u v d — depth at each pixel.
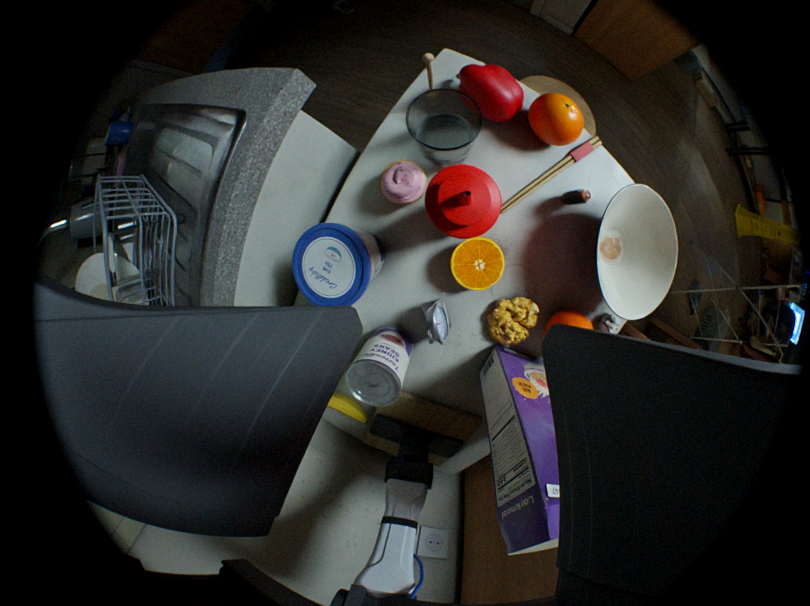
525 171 0.252
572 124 0.162
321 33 0.561
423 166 0.269
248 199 0.167
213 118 0.108
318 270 0.222
